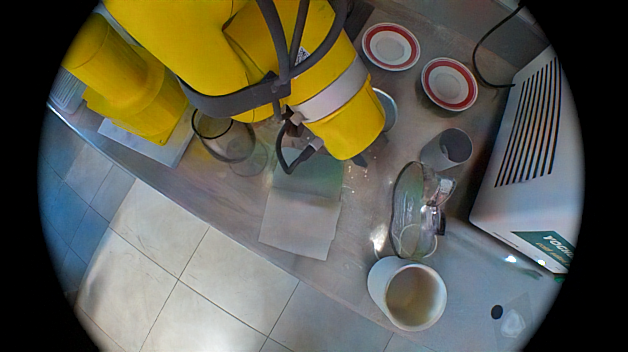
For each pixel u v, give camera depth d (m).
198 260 1.219
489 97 0.433
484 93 0.434
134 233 1.242
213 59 0.125
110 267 1.200
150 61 0.337
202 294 1.184
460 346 0.342
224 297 1.183
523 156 0.300
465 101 0.416
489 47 0.449
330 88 0.183
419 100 0.428
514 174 0.302
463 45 0.457
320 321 1.164
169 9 0.093
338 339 1.146
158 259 1.216
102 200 1.276
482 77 0.433
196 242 1.238
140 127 0.356
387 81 0.435
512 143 0.338
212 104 0.153
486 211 0.326
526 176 0.276
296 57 0.155
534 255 0.328
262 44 0.158
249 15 0.156
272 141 0.409
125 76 0.285
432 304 0.287
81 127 0.414
